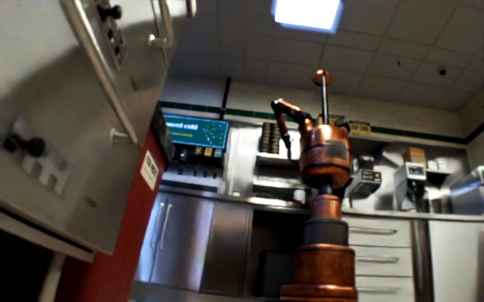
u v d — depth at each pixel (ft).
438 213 7.727
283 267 7.125
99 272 2.077
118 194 1.742
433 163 10.453
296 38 10.610
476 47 9.338
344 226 5.880
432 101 12.298
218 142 9.328
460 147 11.664
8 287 1.893
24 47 0.840
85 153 1.322
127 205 2.493
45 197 1.038
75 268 2.013
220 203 7.806
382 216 7.594
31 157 0.929
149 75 2.050
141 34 1.801
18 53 0.817
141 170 2.735
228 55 11.805
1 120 0.779
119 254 2.405
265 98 12.695
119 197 1.760
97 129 1.416
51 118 1.040
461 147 11.665
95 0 1.207
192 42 11.414
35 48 0.894
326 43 10.583
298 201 7.855
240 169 11.014
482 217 7.366
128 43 1.637
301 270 5.493
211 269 6.933
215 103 12.508
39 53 0.919
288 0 9.251
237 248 7.211
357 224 7.431
